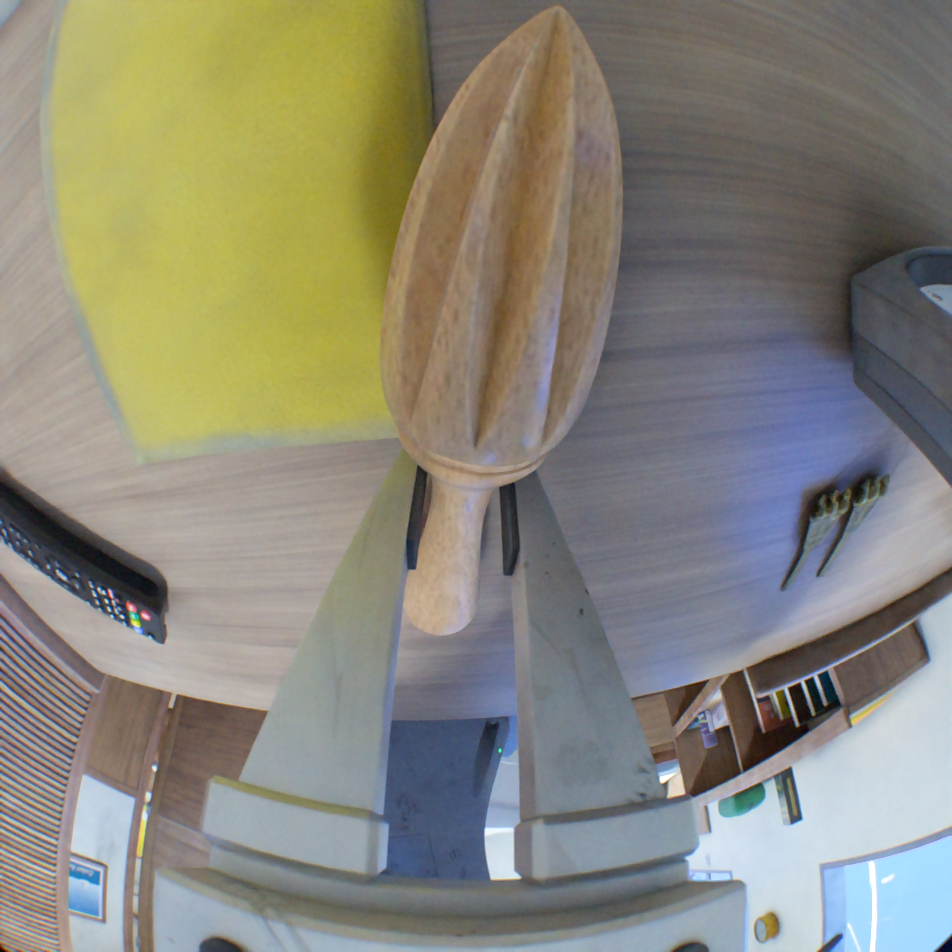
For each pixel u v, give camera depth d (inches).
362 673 2.51
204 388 4.14
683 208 3.14
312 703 2.29
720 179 2.90
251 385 4.14
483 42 2.26
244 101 2.36
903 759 14.40
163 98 2.10
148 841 31.14
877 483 4.99
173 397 4.18
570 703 2.46
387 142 2.81
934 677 14.29
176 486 5.19
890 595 8.43
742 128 2.51
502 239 2.05
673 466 5.02
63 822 13.20
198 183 2.79
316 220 3.18
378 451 4.86
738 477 5.15
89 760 30.49
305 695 2.33
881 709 20.06
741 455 4.92
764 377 4.20
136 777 37.71
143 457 4.73
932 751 11.15
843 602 7.99
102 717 36.90
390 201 3.14
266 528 5.67
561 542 3.54
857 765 20.65
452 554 4.44
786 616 7.90
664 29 1.97
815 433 4.68
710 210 3.12
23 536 5.09
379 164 2.93
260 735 2.05
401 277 2.36
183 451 4.68
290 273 3.46
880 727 19.35
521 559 3.39
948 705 11.48
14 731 13.77
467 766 15.46
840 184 2.60
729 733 51.15
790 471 5.10
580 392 2.74
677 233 3.31
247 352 3.91
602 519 5.57
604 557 6.06
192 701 53.82
